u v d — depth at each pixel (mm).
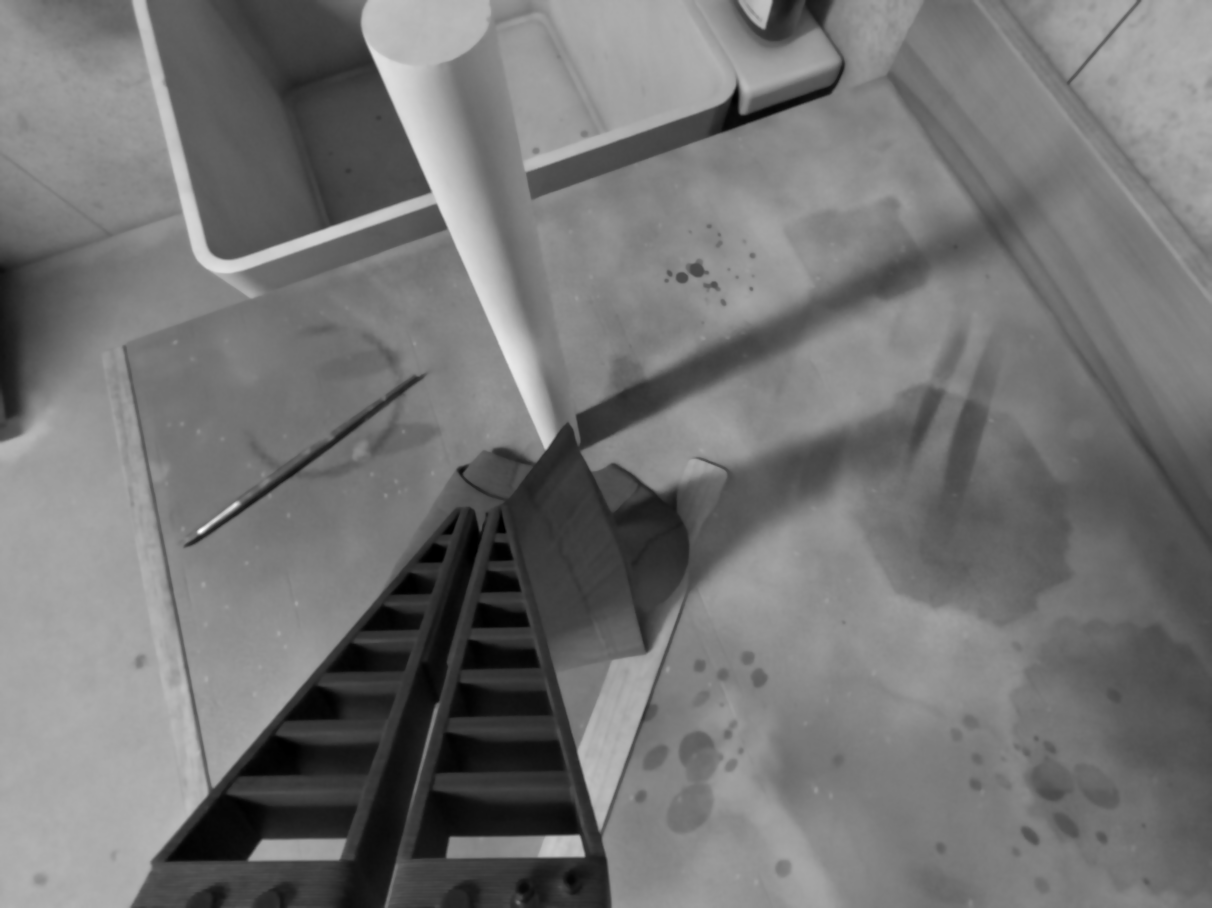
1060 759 344
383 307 431
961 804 338
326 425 406
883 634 364
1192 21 303
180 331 427
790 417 404
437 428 405
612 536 235
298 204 779
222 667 363
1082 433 398
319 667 117
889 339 419
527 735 105
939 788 340
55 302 1451
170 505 392
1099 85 355
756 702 354
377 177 883
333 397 412
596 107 896
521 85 929
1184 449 371
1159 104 330
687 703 354
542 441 375
